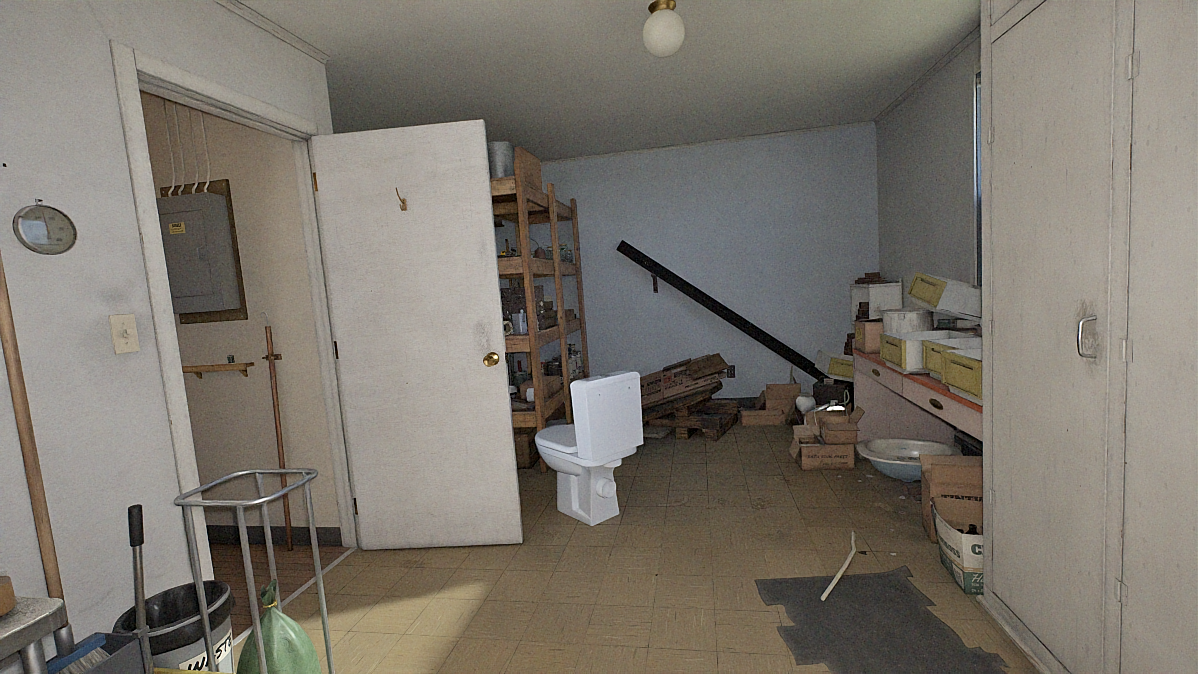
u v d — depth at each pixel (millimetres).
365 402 2573
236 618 2158
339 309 2533
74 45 1534
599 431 2568
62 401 1457
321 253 2555
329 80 2865
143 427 1663
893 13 2587
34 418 1394
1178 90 1039
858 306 4631
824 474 3200
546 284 5164
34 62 1437
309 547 2747
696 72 3141
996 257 1698
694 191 4816
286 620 1523
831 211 4625
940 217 3416
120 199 1634
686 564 2308
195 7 1923
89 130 1560
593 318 5116
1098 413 1298
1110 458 1268
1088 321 1312
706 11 2430
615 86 3265
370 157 2450
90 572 1499
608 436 2606
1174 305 1074
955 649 1680
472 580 2310
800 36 2764
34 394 1396
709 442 3990
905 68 3333
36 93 1438
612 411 2619
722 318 4796
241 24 2120
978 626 1782
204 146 2623
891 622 1831
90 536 1504
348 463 2659
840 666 1646
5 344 1187
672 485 3208
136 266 1670
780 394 4462
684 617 1947
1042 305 1485
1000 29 1608
